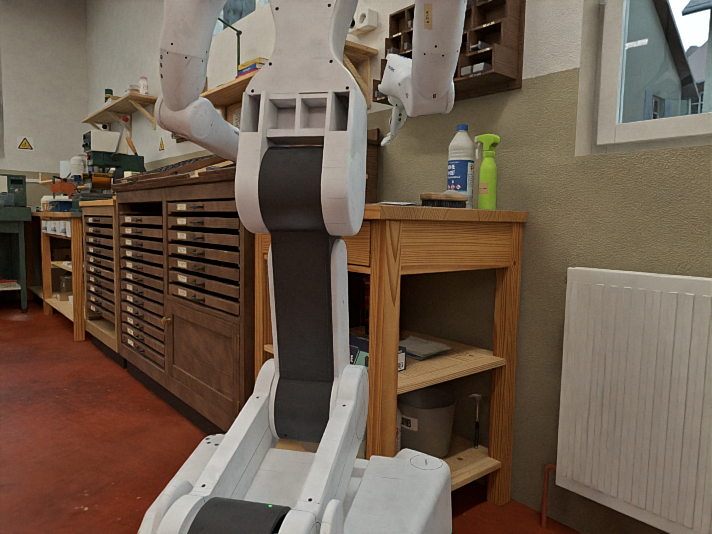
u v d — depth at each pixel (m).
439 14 0.929
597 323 1.315
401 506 0.888
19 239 4.490
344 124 0.949
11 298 5.084
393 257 1.216
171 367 2.249
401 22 1.903
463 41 1.682
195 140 1.094
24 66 5.127
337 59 0.881
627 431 1.273
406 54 1.825
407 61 1.310
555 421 1.510
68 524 1.455
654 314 1.210
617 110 1.392
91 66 5.334
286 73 0.889
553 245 1.491
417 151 1.883
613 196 1.355
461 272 1.752
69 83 5.385
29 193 5.241
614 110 1.392
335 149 0.843
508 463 1.601
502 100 1.600
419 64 1.007
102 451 1.909
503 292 1.548
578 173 1.425
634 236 1.319
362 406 1.023
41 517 1.486
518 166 1.567
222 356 1.865
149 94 4.035
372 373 1.252
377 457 1.069
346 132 0.843
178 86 1.012
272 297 0.961
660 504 1.219
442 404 1.708
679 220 1.239
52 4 5.233
